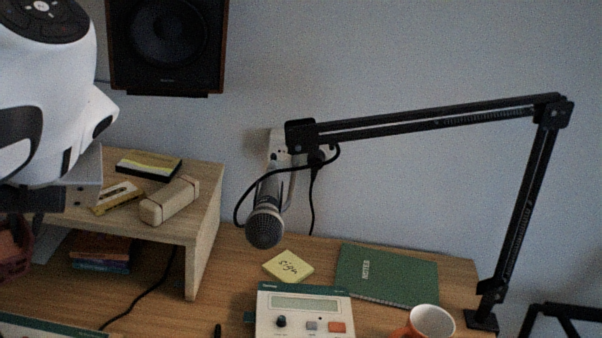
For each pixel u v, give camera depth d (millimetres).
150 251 1093
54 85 377
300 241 1177
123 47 749
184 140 1133
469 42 970
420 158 1102
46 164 455
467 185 1125
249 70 1038
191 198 968
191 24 751
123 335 907
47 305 941
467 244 1204
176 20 750
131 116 1115
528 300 1275
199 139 1128
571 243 1177
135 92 788
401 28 969
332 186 1158
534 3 923
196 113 1097
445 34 967
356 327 984
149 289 996
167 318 951
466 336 994
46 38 351
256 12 979
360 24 972
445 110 747
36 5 363
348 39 989
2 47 341
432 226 1188
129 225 905
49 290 971
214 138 1124
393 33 975
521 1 924
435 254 1191
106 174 1023
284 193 1179
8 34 341
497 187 1121
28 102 372
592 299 1256
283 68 1030
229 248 1130
